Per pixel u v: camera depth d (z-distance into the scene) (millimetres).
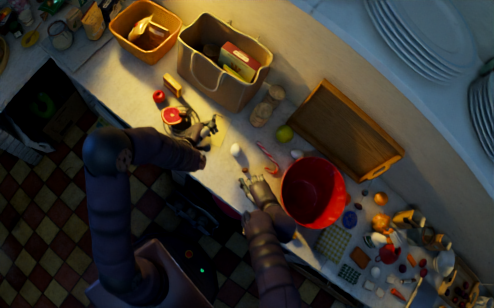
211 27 1143
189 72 1160
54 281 1622
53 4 1082
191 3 1147
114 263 598
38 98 1671
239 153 1198
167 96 1230
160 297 807
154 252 878
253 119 1225
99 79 1187
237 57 1099
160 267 842
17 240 1620
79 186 1795
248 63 1102
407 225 1239
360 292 1209
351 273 1203
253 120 1231
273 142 1277
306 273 1770
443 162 957
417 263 1299
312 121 1246
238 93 1093
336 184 1175
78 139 1856
